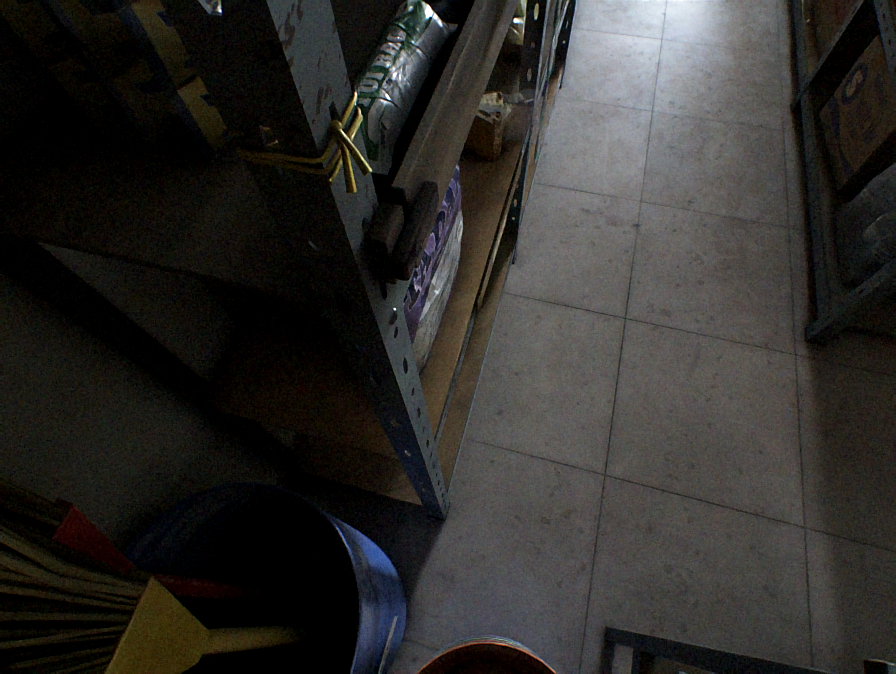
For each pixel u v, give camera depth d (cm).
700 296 139.3
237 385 75.8
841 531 109.3
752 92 179.8
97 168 39.1
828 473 115.3
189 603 80.6
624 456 118.6
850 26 151.1
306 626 70.9
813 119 157.6
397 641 92.4
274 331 80.1
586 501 113.9
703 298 138.9
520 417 124.0
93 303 52.8
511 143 99.2
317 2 17.3
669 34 198.0
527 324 136.7
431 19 39.4
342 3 49.2
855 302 114.8
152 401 65.4
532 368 130.3
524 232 152.1
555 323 136.5
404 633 102.6
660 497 113.9
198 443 77.2
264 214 36.2
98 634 38.4
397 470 108.7
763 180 159.3
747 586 104.8
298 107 18.0
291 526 96.7
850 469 115.5
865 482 114.0
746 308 136.9
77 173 38.9
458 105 35.1
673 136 170.2
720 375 127.7
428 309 66.5
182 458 74.2
